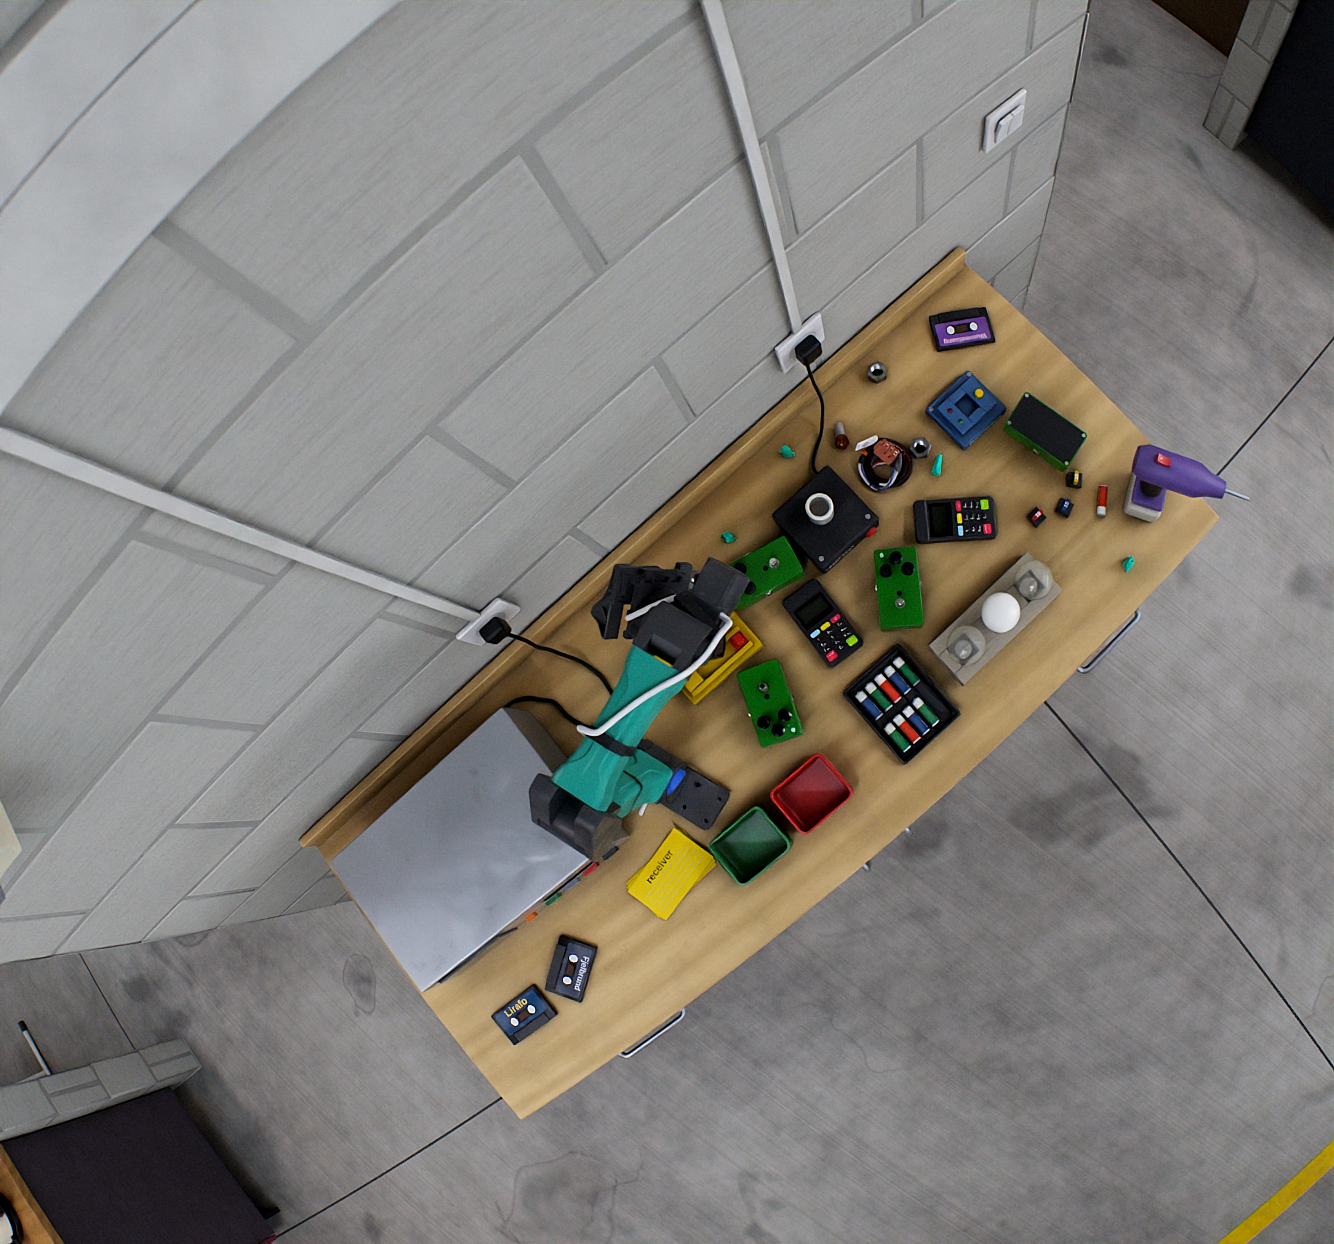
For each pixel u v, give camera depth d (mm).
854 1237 2059
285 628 1022
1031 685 1388
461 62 586
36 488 604
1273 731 2052
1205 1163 1871
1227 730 2085
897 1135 2095
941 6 881
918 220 1303
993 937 2141
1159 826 2089
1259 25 1800
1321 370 2156
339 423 819
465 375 895
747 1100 2200
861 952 2210
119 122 413
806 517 1472
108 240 469
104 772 961
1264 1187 1803
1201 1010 1969
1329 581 2071
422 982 1387
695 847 1456
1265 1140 1837
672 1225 2171
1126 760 2139
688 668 1073
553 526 1303
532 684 1569
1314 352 2168
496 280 813
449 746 1583
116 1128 2144
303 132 546
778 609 1498
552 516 1277
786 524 1477
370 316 739
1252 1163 1831
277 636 1022
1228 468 2189
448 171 668
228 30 416
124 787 1015
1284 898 1966
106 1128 2111
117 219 462
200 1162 2317
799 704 1466
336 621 1091
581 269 884
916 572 1423
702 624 1097
